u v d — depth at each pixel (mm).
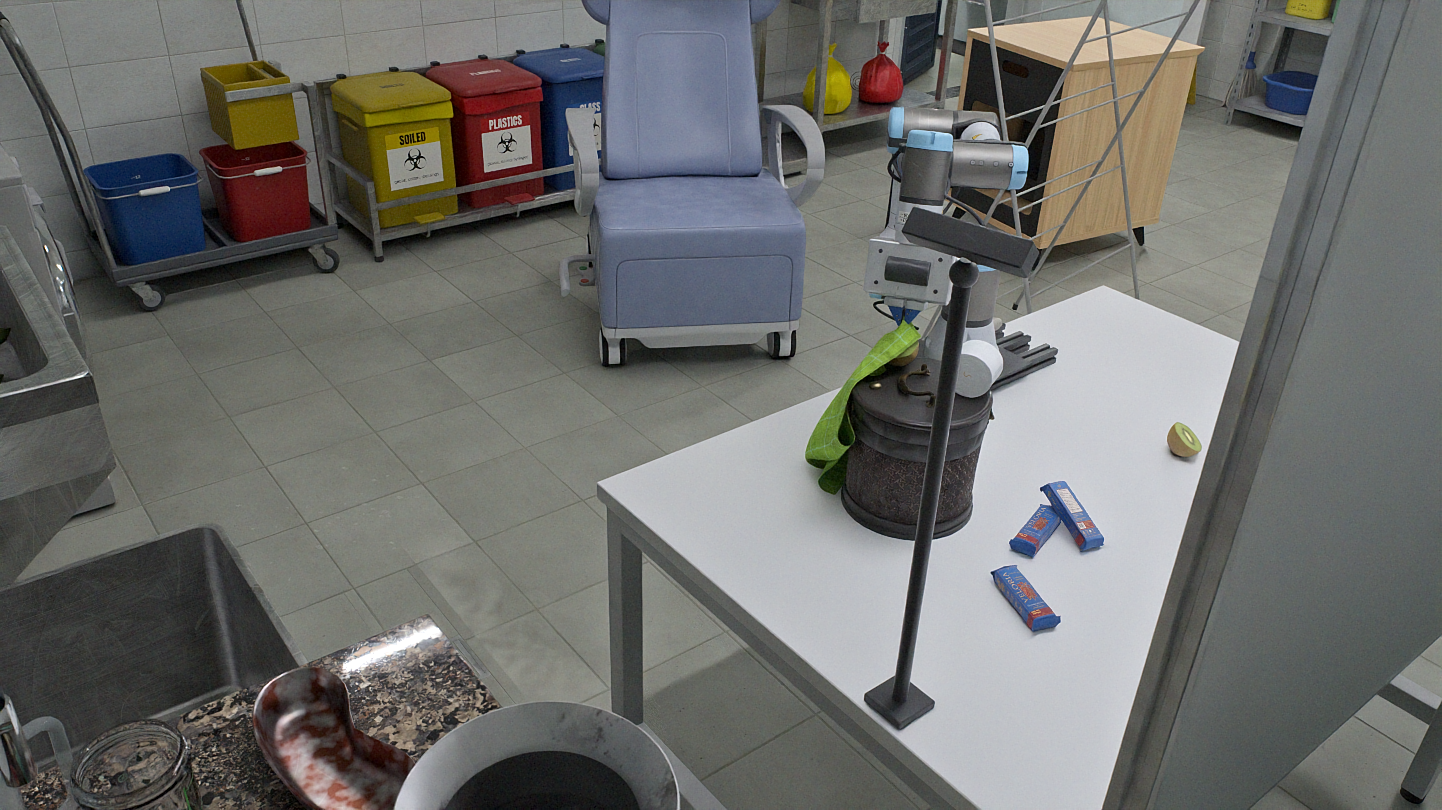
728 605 1525
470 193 4295
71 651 1646
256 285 3928
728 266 3309
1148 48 4065
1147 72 4024
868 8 4893
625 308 3326
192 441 3082
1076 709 1359
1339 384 863
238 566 1616
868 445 1597
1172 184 5139
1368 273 804
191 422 3165
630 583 1803
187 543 1691
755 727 2269
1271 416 825
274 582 2597
